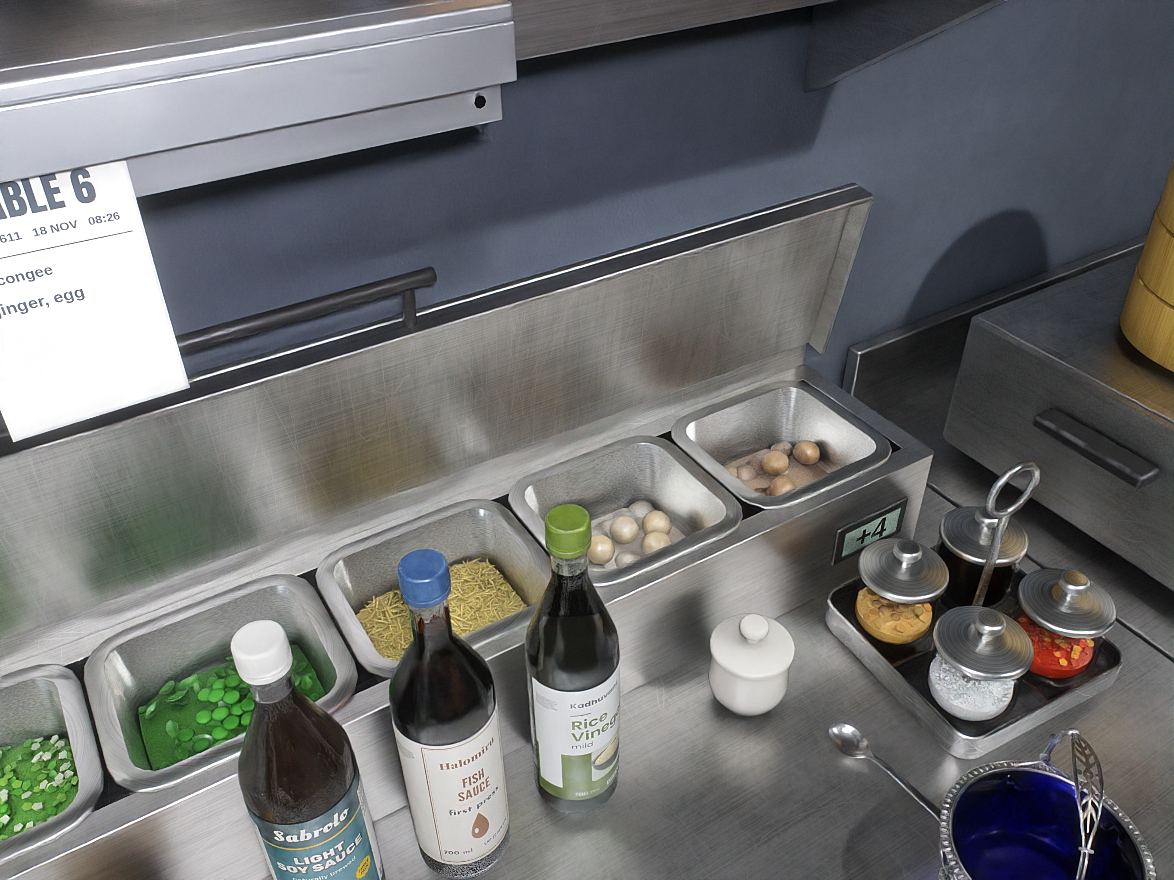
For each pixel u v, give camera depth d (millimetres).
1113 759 820
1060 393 978
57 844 634
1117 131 1218
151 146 373
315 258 750
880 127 997
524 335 814
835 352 1147
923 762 820
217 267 714
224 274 719
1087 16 1078
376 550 851
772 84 896
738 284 920
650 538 902
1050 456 1013
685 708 866
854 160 1002
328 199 732
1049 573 870
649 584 813
